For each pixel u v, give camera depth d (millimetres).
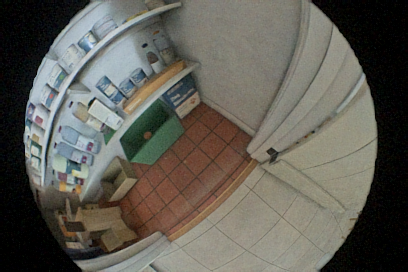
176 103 702
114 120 407
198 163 715
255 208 534
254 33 188
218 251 457
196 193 646
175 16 268
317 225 293
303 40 64
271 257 327
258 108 467
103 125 403
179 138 811
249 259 374
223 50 335
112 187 732
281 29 117
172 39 448
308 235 291
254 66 302
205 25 261
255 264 335
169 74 465
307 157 226
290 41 129
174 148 790
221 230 523
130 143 738
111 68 354
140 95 433
